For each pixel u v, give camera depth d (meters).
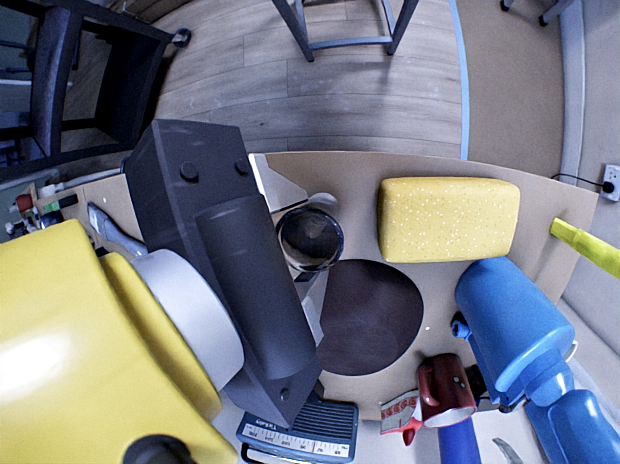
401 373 0.269
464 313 0.172
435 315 0.216
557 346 0.068
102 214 0.274
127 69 0.693
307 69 0.754
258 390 0.064
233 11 0.669
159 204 0.056
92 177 0.881
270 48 0.738
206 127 0.065
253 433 0.260
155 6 0.575
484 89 0.592
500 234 0.125
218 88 0.855
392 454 0.280
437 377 0.208
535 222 0.145
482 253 0.135
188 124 0.059
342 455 0.225
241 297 0.061
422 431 0.315
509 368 0.085
